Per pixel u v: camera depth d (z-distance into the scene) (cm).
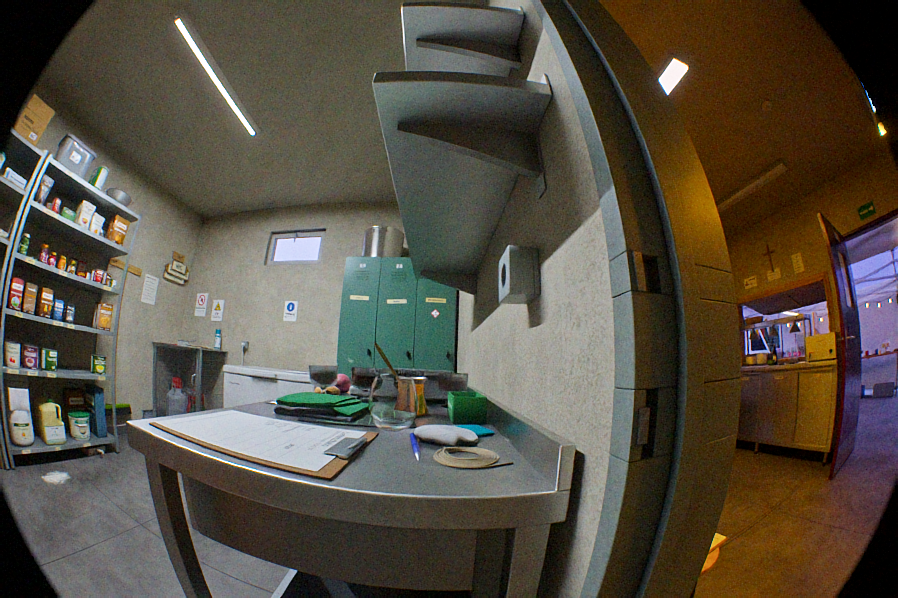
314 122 166.8
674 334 19.5
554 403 35.2
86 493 51.7
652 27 70.8
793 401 126.8
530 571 24.5
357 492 24.4
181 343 215.7
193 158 170.6
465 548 31.9
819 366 100.9
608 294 23.9
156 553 54.1
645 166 22.0
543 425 38.2
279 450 31.0
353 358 214.7
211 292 266.1
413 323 220.2
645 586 15.0
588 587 17.6
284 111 150.0
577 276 30.4
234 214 280.9
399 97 35.0
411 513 24.3
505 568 26.4
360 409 63.2
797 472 91.0
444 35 44.9
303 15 80.2
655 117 23.5
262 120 153.3
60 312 72.6
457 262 108.0
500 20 39.7
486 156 40.7
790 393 132.3
